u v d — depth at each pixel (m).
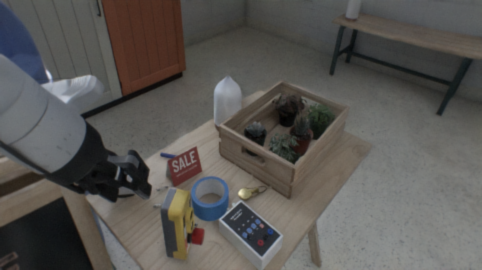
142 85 2.354
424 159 1.952
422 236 1.510
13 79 0.284
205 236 0.741
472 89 2.499
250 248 0.673
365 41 2.904
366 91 2.610
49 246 0.696
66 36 1.826
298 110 1.143
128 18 2.075
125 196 0.818
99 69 2.052
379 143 2.061
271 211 0.806
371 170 1.854
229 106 0.986
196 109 2.309
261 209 0.809
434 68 2.610
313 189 0.873
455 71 2.526
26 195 0.640
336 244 1.451
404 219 1.583
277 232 0.707
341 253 1.416
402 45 2.704
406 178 1.813
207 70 2.827
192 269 0.677
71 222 0.716
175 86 2.569
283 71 2.866
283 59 3.076
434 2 2.447
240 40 3.436
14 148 0.304
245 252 0.693
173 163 0.843
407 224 1.560
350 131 2.156
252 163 0.875
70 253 0.731
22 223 0.652
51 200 0.672
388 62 2.832
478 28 2.349
